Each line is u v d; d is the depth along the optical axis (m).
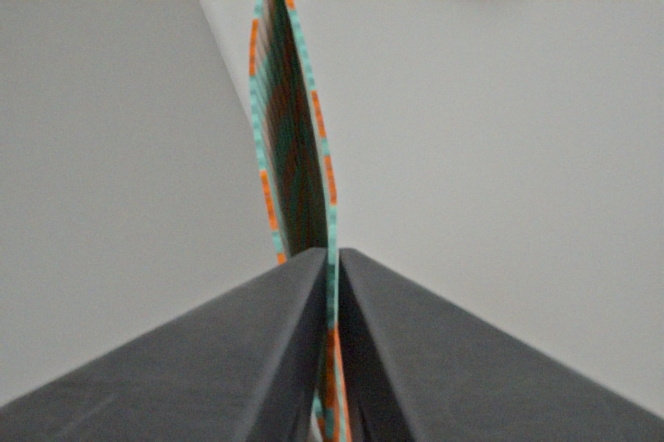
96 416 0.095
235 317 0.119
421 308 0.122
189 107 0.624
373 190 0.307
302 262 0.137
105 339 0.609
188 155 0.621
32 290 0.613
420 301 0.124
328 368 0.140
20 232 0.617
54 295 0.612
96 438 0.091
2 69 0.628
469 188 0.306
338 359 0.151
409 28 0.312
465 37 0.312
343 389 0.154
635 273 0.303
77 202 0.618
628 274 0.303
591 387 0.102
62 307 0.612
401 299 0.125
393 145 0.308
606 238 0.304
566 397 0.100
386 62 0.311
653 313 0.301
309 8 0.313
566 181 0.306
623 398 0.099
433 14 0.313
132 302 0.611
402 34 0.312
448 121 0.309
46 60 0.629
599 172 0.306
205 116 0.623
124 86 0.626
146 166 0.620
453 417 0.097
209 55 0.627
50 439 0.091
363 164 0.308
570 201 0.305
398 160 0.308
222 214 0.616
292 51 0.192
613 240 0.304
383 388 0.109
